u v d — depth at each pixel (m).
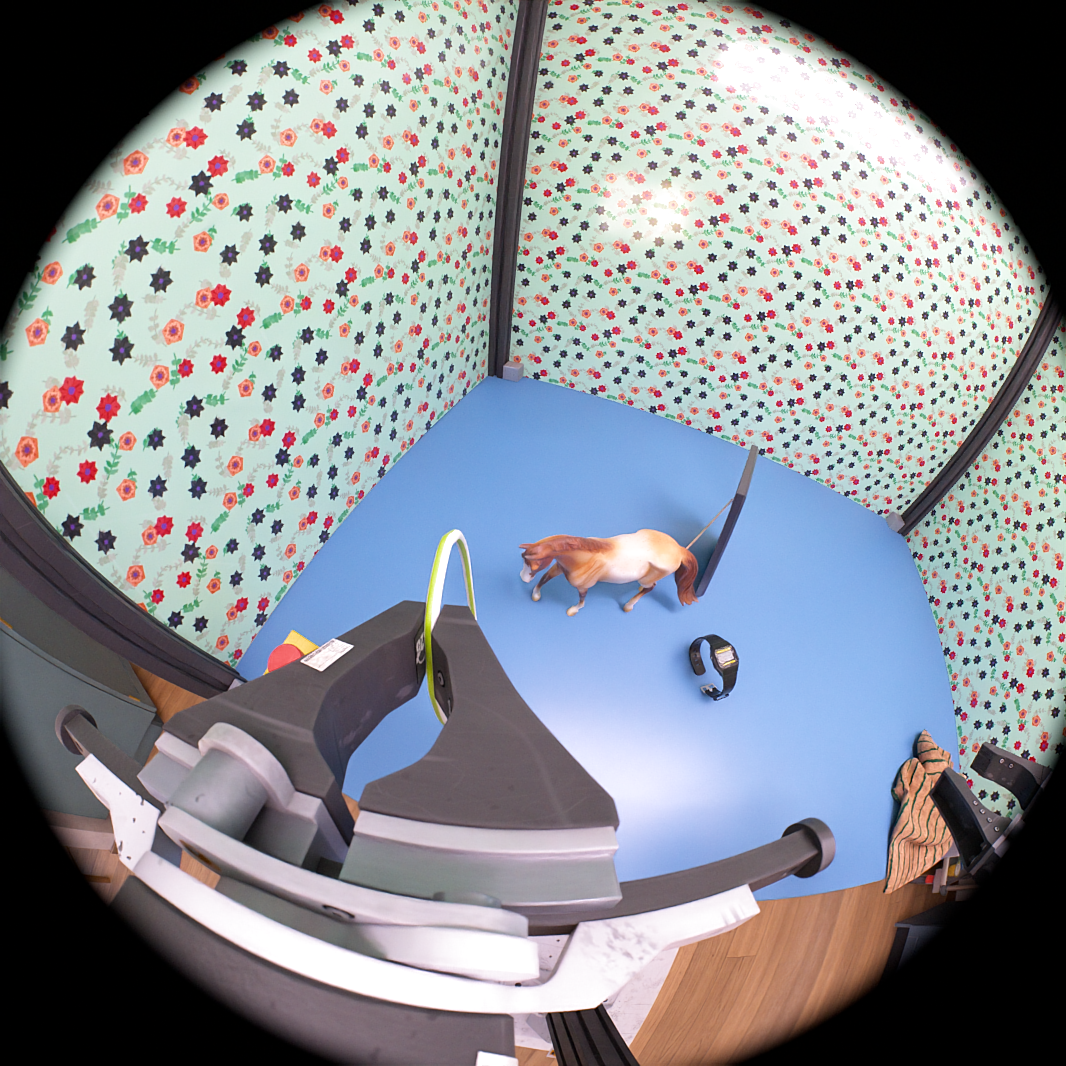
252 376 0.235
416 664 0.098
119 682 0.510
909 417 0.453
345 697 0.069
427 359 0.515
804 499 0.622
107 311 0.078
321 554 0.416
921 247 0.218
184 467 0.196
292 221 0.184
